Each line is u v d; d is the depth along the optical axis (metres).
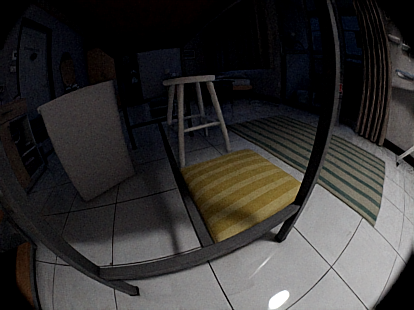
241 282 0.263
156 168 0.777
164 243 0.390
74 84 1.924
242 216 0.383
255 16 1.665
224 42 2.922
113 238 0.388
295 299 0.175
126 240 0.389
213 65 3.754
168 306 0.208
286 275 0.248
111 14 0.239
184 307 0.209
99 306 0.155
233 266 0.310
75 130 0.433
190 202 0.317
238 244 0.218
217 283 0.269
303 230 0.360
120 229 0.427
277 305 0.178
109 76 2.859
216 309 0.201
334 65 0.126
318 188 0.507
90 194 0.547
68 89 1.557
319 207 0.420
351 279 0.131
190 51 3.745
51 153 1.218
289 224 0.303
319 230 0.338
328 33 0.106
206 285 0.266
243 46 2.375
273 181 0.475
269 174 0.510
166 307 0.205
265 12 1.470
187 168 0.631
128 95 3.513
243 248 0.356
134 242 0.385
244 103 2.247
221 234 0.353
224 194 0.454
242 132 1.114
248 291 0.236
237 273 0.289
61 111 0.361
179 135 0.715
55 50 1.070
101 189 0.593
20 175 0.455
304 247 0.306
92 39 0.309
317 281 0.193
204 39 3.689
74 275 0.214
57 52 1.147
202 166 0.612
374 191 0.352
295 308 0.150
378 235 0.181
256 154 0.671
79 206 0.507
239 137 1.051
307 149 0.804
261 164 0.571
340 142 0.842
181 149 0.733
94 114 0.483
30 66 0.641
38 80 0.908
